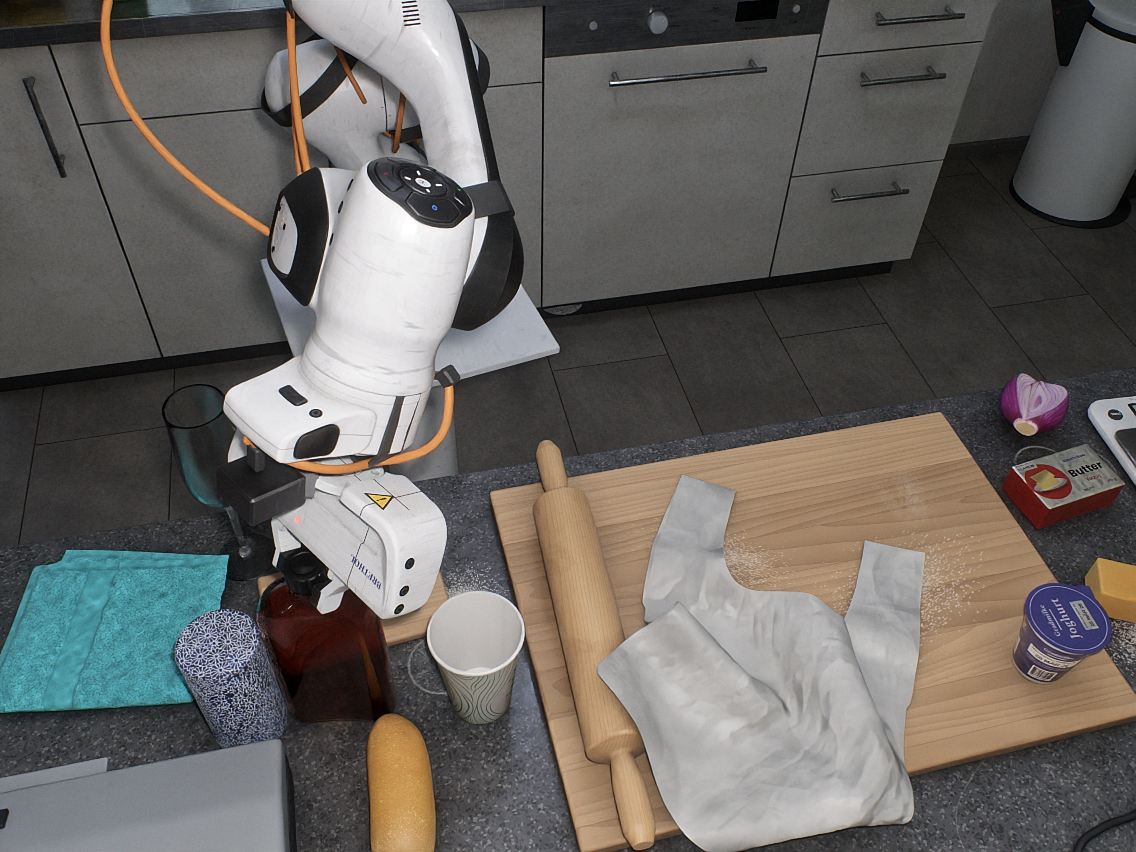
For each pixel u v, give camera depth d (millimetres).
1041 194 2981
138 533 1026
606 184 2300
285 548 766
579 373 2511
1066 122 2824
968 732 883
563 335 2605
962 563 1006
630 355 2561
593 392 2467
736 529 1027
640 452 1118
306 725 890
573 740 868
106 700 884
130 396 2417
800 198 2459
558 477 1016
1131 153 2828
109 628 934
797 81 2220
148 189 2052
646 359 2552
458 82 772
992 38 2947
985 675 921
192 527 1033
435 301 634
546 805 848
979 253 2888
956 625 957
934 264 2848
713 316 2671
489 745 882
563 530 952
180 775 787
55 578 969
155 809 761
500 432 2370
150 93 1912
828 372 2537
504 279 742
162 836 747
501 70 2042
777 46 2146
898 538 1025
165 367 2474
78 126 1936
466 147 766
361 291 621
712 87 2182
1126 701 907
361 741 882
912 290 2767
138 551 1011
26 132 1912
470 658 914
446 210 621
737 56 2142
